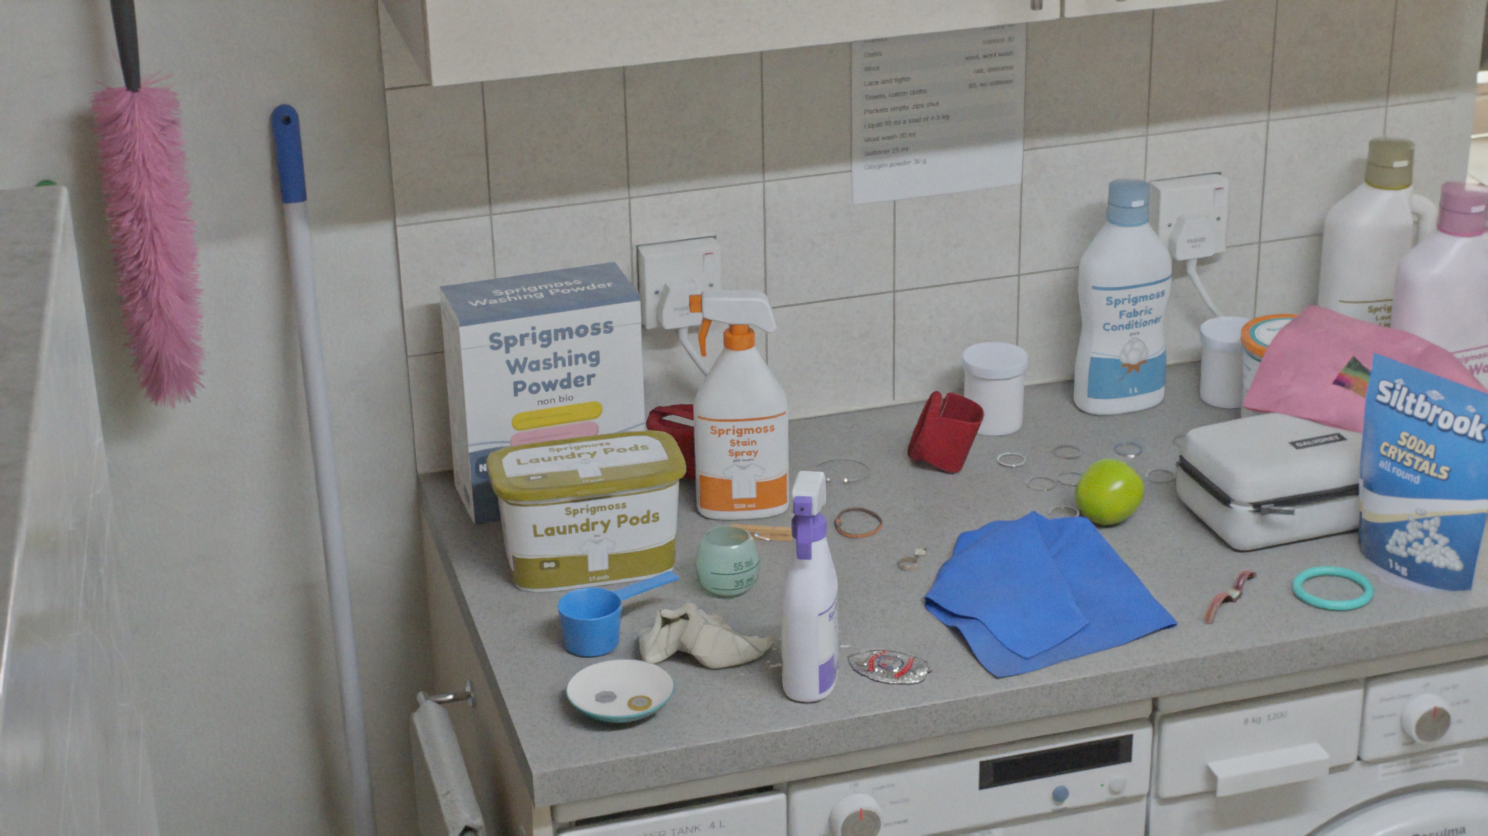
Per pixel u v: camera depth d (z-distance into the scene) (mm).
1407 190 2891
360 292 2704
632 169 2726
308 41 2578
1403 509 2521
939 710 2367
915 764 2426
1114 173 2893
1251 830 2585
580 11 2308
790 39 2376
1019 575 2537
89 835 459
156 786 2880
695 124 2725
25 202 540
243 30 2554
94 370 2657
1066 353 2974
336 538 2730
